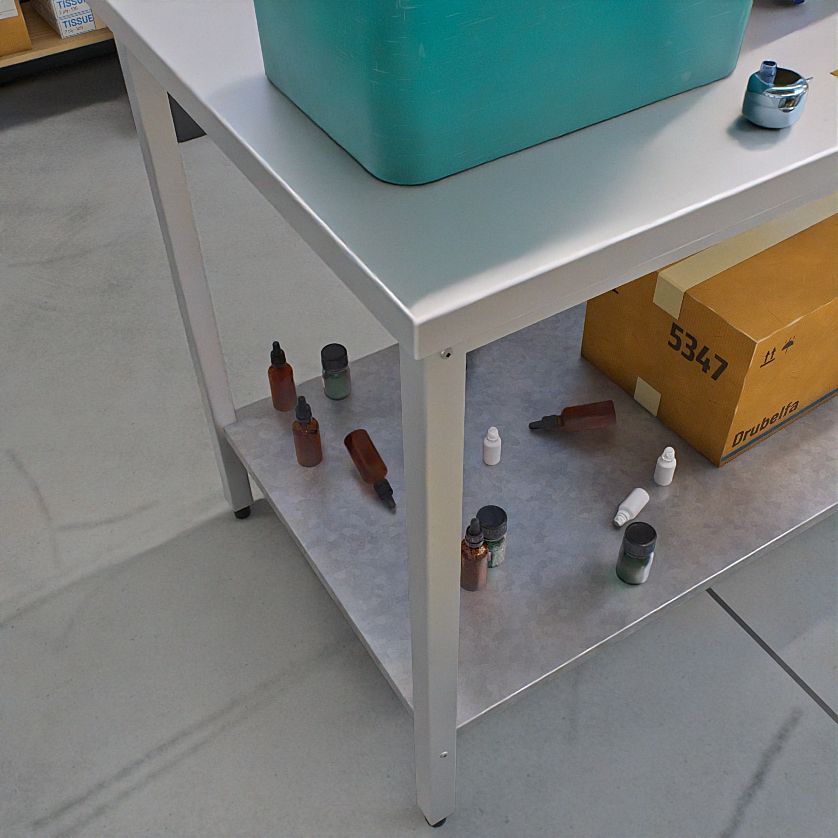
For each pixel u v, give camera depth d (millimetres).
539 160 755
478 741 1362
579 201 716
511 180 737
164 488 1691
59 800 1316
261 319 1997
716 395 1335
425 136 703
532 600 1254
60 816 1301
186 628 1497
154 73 923
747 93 772
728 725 1372
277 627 1495
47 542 1615
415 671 1022
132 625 1503
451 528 834
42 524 1642
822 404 1485
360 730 1377
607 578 1275
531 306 678
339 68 714
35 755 1361
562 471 1403
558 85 740
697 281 1312
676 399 1411
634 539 1213
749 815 1285
